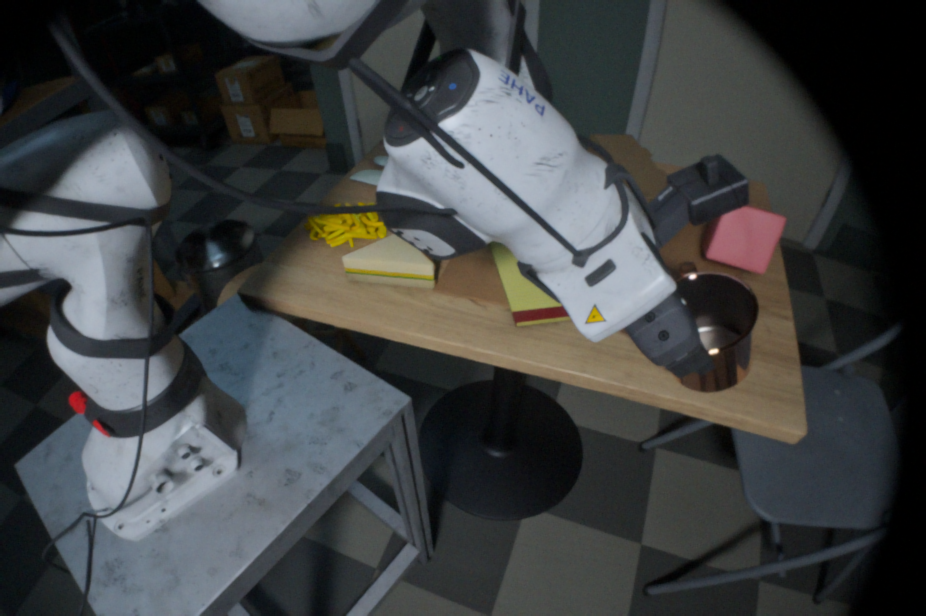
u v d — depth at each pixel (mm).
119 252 338
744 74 1352
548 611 1028
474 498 1211
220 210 2369
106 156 294
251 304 718
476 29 264
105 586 469
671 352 317
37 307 1568
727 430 1248
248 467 544
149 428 457
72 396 467
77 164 285
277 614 1095
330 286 688
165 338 425
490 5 241
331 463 534
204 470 535
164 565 478
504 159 239
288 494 516
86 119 294
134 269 363
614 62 1540
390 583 982
